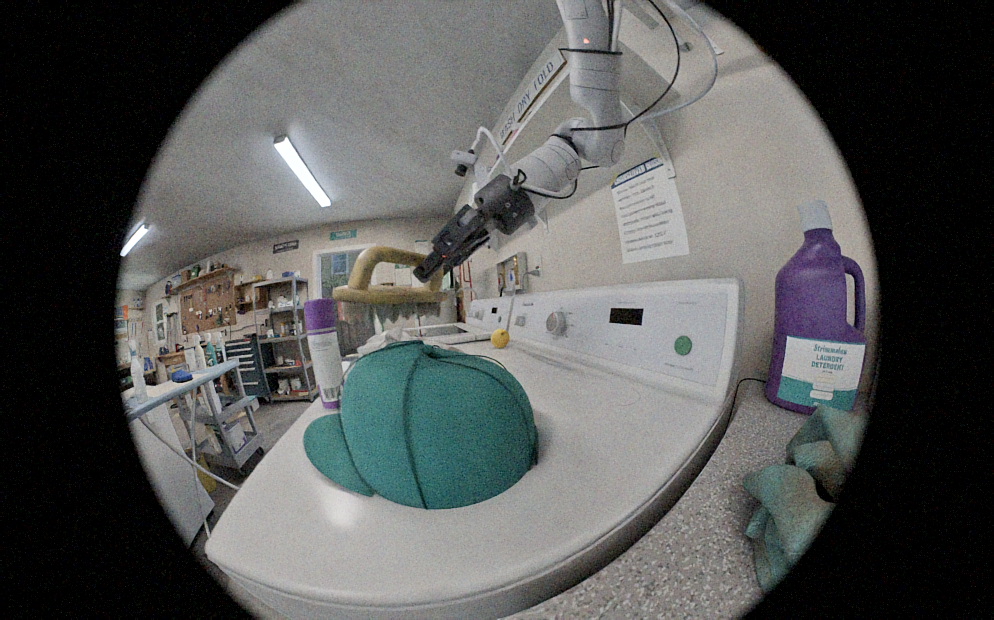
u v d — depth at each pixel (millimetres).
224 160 436
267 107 357
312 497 108
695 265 362
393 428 125
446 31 383
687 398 233
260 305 2018
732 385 201
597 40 87
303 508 93
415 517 116
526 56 586
